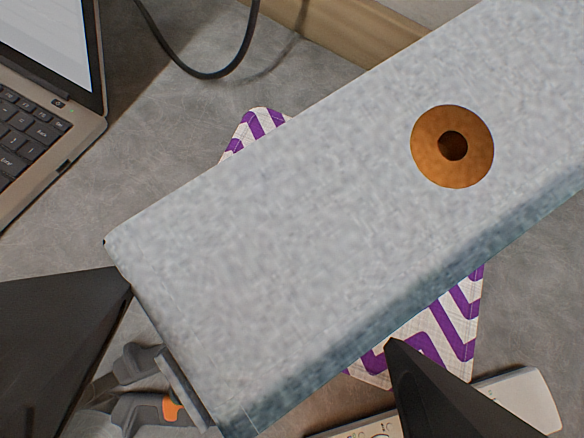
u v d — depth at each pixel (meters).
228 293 0.073
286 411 0.071
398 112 0.082
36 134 0.296
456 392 0.081
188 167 0.322
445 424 0.074
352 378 0.275
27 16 0.273
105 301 0.064
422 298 0.076
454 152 0.088
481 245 0.079
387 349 0.103
